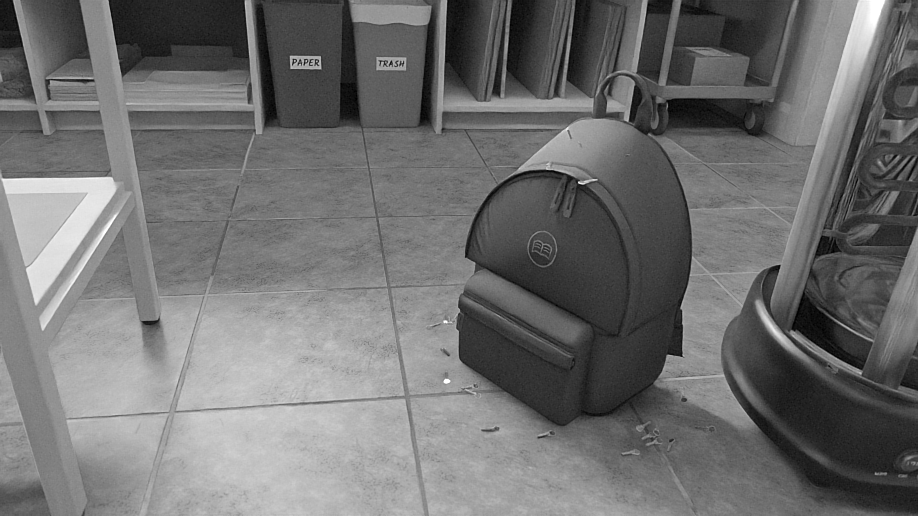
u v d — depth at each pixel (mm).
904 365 839
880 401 836
